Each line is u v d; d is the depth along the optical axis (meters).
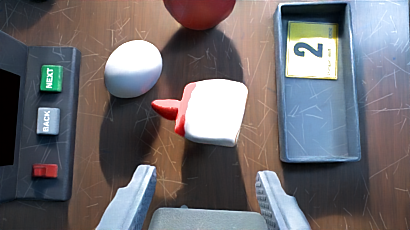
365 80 0.426
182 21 0.396
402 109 0.420
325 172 0.417
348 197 0.413
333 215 0.412
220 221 0.087
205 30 0.441
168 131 0.430
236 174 0.421
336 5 0.411
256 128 0.426
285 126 0.395
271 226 0.158
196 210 0.092
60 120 0.415
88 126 0.435
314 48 0.426
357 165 0.416
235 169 0.422
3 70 0.371
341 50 0.426
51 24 0.451
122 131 0.433
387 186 0.412
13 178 0.397
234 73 0.434
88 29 0.448
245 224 0.086
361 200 0.412
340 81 0.423
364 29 0.432
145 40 0.443
